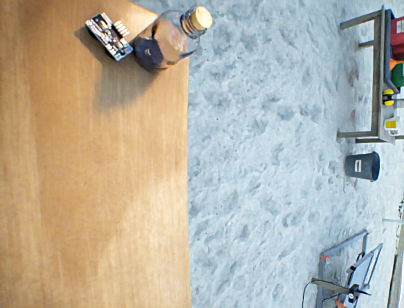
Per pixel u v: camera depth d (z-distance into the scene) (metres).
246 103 1.339
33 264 0.186
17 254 0.178
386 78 1.931
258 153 1.452
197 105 1.105
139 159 0.249
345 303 2.237
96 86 0.210
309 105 1.831
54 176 0.193
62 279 0.203
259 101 1.416
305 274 2.015
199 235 1.183
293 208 1.787
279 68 1.525
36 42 0.174
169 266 0.286
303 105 1.770
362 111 2.685
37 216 0.186
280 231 1.691
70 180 0.203
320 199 2.089
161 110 0.261
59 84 0.189
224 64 1.195
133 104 0.238
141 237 0.257
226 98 1.229
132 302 0.254
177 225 0.291
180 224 0.294
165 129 0.268
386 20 1.883
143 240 0.259
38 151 0.183
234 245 1.370
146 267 0.264
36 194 0.185
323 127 2.024
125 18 0.221
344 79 2.267
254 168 1.438
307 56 1.756
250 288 1.504
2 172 0.167
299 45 1.667
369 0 2.643
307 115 1.822
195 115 1.103
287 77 1.596
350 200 2.612
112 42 0.205
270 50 1.444
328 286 1.996
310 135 1.878
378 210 3.486
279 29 1.488
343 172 2.407
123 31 0.208
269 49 1.436
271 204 1.589
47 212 0.191
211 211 1.227
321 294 2.202
